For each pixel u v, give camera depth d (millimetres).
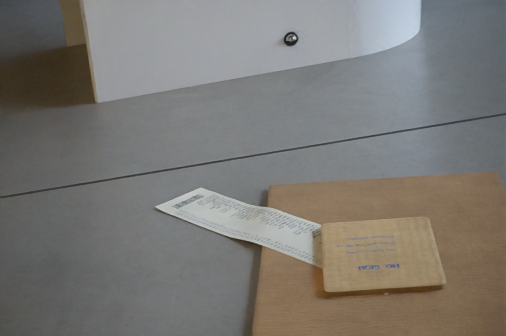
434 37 1413
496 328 736
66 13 1530
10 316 825
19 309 834
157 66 1295
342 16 1338
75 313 819
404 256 837
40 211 1006
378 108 1180
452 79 1247
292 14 1319
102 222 969
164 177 1054
